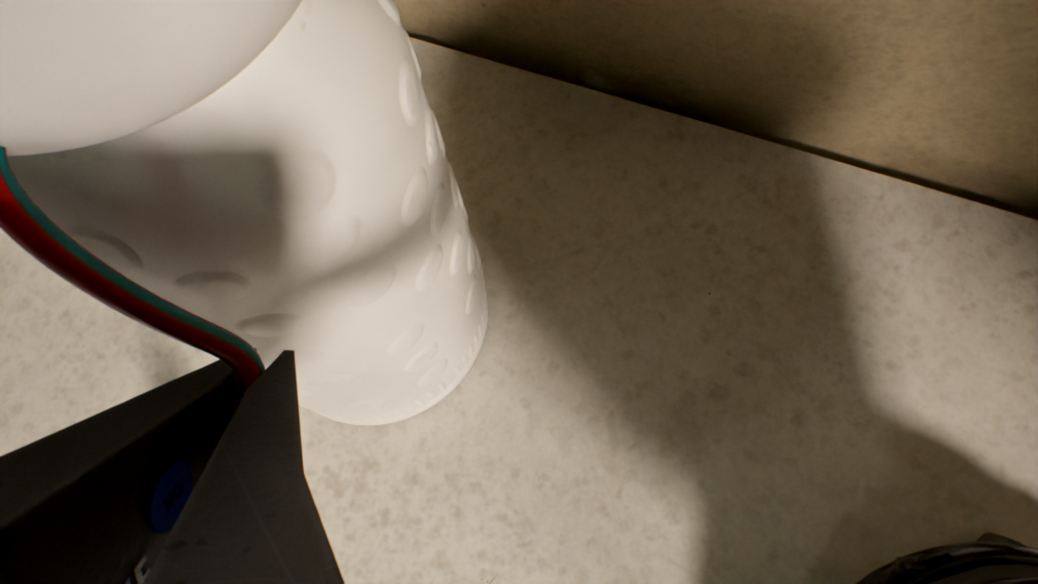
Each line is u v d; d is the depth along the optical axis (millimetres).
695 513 203
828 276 225
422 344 168
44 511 63
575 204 237
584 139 245
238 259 100
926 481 203
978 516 200
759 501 204
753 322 221
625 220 234
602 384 217
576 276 229
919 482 203
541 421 214
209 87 73
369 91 101
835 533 200
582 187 239
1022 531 198
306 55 92
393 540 205
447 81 255
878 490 203
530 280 229
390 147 108
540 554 202
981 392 211
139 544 78
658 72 246
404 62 110
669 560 200
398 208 119
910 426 209
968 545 174
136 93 64
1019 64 188
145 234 93
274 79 90
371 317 138
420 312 154
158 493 80
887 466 205
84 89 60
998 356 214
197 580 54
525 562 201
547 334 223
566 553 201
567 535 203
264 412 84
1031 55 184
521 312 226
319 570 56
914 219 230
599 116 248
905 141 232
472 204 239
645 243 231
